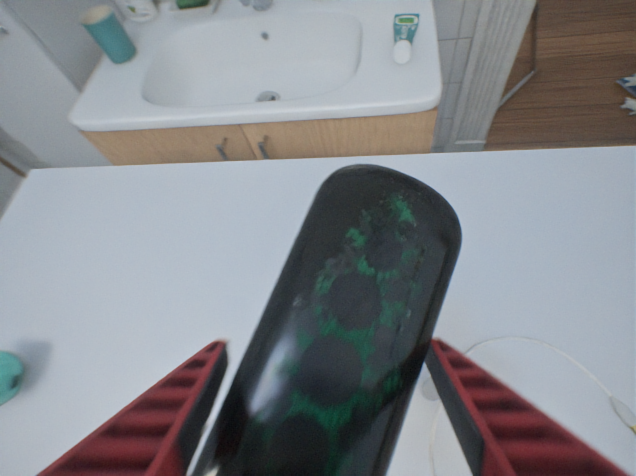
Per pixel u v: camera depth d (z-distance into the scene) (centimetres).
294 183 60.6
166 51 86.9
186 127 74.1
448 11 91.5
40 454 45.4
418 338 12.3
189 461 9.7
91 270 58.8
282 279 12.6
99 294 56.1
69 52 83.8
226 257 55.5
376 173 13.4
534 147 151.7
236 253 55.6
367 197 13.1
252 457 11.0
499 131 159.1
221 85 94.9
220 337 49.1
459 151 133.7
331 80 87.9
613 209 48.6
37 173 73.9
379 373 11.8
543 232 48.7
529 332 42.7
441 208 13.3
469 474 37.0
